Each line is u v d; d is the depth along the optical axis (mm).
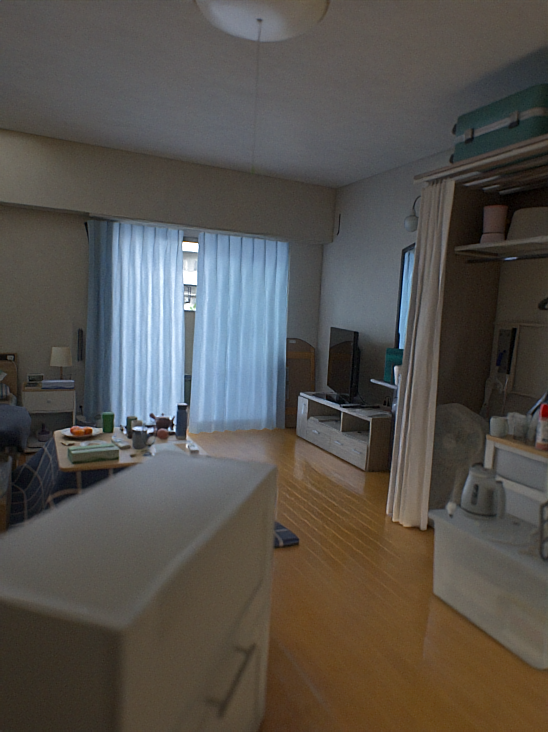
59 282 4111
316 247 5093
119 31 2254
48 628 693
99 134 3674
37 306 4063
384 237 4235
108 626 666
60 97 3032
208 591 962
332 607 2033
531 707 1560
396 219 4095
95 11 2107
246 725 1313
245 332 4712
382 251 4259
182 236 4363
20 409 2663
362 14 2030
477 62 2361
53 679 699
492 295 3167
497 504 2094
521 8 1936
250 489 1192
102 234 4084
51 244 4051
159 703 792
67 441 2794
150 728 754
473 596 2003
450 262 2985
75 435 2882
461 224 2985
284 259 4793
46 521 965
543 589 1681
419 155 3768
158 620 751
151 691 747
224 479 1252
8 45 2433
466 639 1874
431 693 1596
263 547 1324
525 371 3026
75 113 3282
